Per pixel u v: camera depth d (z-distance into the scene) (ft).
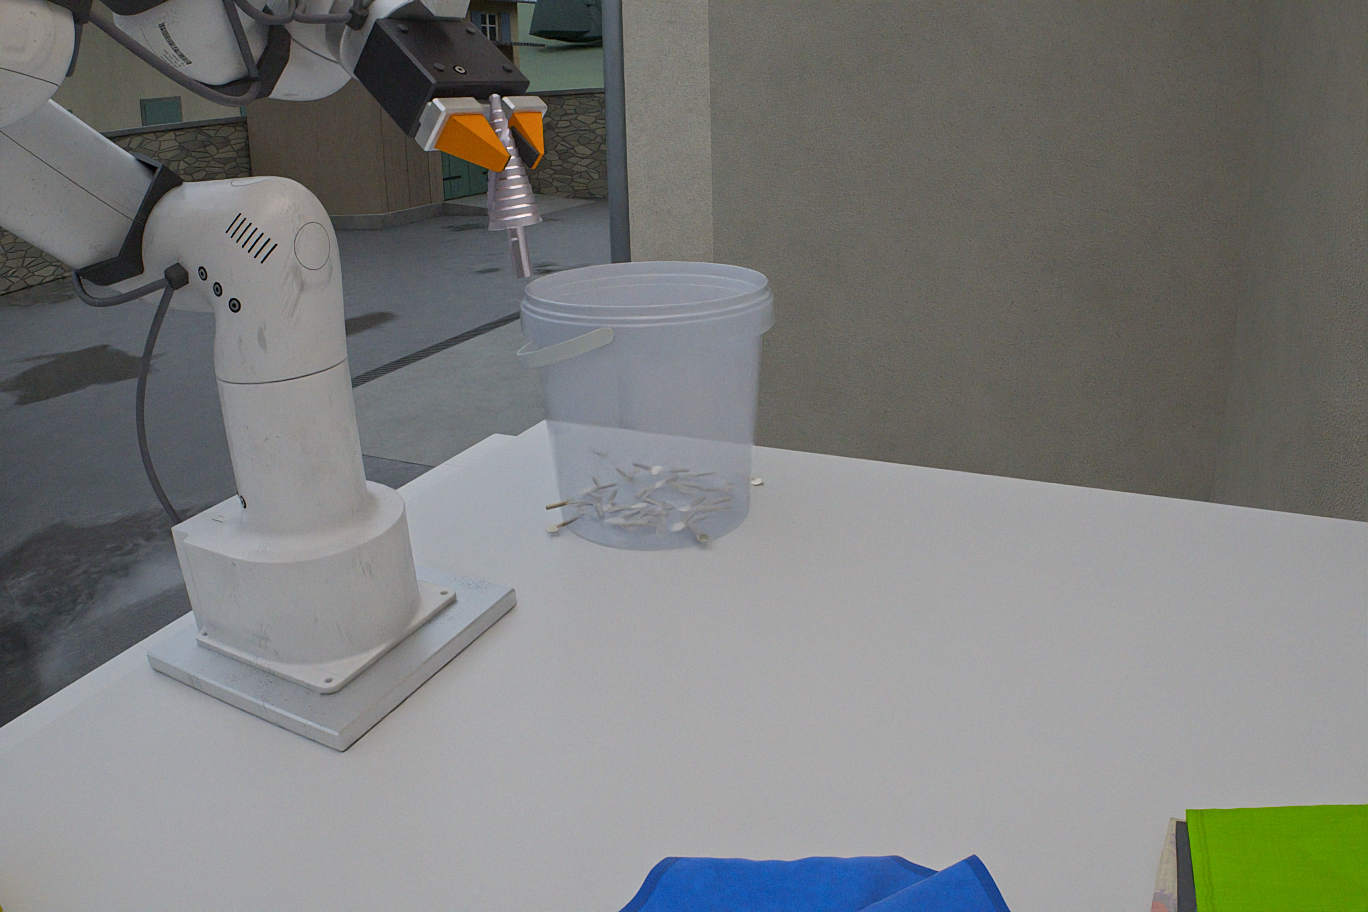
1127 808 1.339
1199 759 1.428
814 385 7.885
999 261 6.932
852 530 2.354
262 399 1.570
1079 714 1.585
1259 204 5.651
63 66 1.071
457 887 1.244
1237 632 1.792
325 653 1.683
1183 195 6.205
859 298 7.479
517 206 1.546
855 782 1.458
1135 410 6.867
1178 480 6.893
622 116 7.984
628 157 7.851
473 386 13.961
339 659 1.699
